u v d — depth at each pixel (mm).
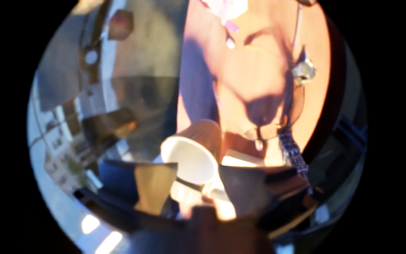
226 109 216
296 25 73
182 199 331
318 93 112
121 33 1077
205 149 138
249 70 165
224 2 72
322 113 715
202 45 175
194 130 170
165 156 186
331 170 755
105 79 2103
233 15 114
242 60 162
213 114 232
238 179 67
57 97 894
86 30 839
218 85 201
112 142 1576
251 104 191
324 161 834
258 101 183
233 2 69
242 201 56
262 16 100
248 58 156
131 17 1017
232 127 227
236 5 86
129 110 2016
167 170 81
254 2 86
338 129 578
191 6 133
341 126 525
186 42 182
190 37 174
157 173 64
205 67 195
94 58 1672
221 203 384
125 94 1932
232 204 68
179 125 281
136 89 1736
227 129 234
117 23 828
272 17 91
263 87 168
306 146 978
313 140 894
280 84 150
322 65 82
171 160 198
